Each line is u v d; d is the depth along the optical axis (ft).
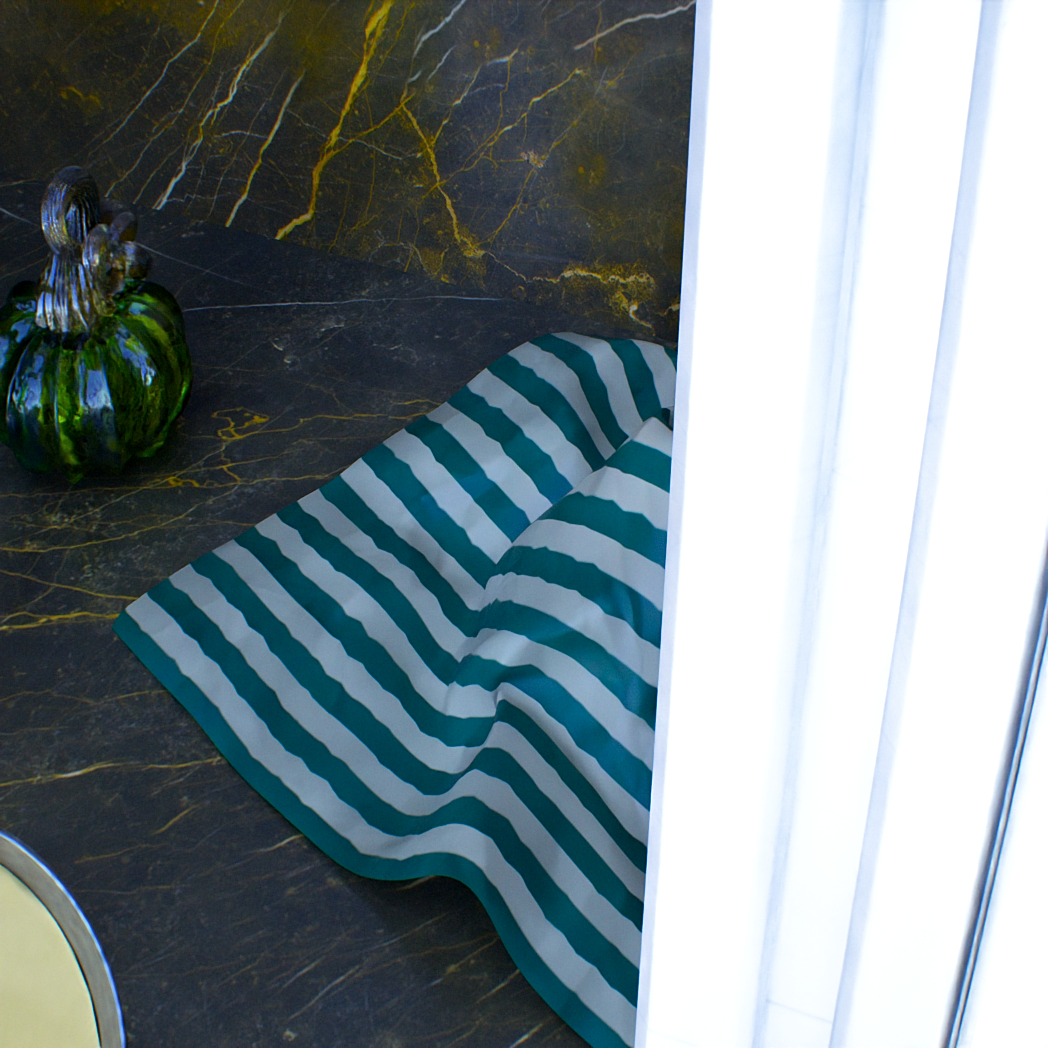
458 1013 2.148
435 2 2.791
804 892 0.386
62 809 2.336
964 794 0.337
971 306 0.285
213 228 3.154
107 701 2.457
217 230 3.150
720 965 0.384
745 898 0.371
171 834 2.314
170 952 2.197
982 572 0.310
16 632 2.537
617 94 2.765
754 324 0.301
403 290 3.041
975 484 0.302
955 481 0.303
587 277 2.953
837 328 0.302
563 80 2.784
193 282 3.055
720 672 0.342
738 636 0.336
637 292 2.935
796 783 0.371
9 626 2.544
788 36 0.273
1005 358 0.288
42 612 2.562
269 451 2.783
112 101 3.104
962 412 0.296
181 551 2.643
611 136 2.806
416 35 2.833
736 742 0.350
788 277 0.295
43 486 2.730
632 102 2.763
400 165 2.968
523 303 3.020
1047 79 0.262
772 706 0.343
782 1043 0.414
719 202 0.292
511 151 2.882
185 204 3.164
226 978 2.175
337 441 2.798
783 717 0.346
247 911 2.239
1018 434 0.294
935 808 0.341
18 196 3.221
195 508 2.701
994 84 0.265
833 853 0.378
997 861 0.347
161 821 2.327
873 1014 0.376
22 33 3.095
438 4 2.791
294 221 3.101
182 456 2.775
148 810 2.338
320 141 2.998
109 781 2.368
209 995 2.159
